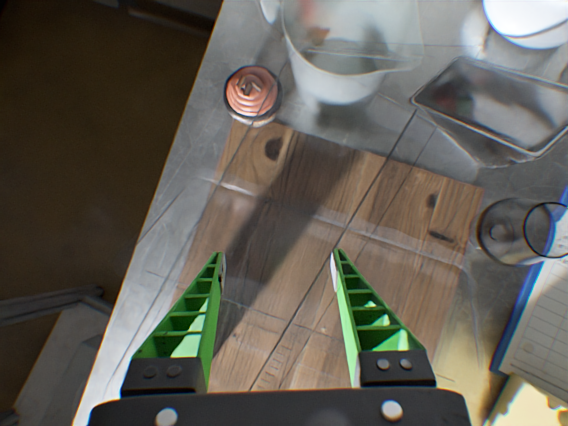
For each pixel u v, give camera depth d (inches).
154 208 19.53
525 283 18.74
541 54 19.58
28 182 55.89
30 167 56.05
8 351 54.12
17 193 55.81
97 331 48.14
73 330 48.23
